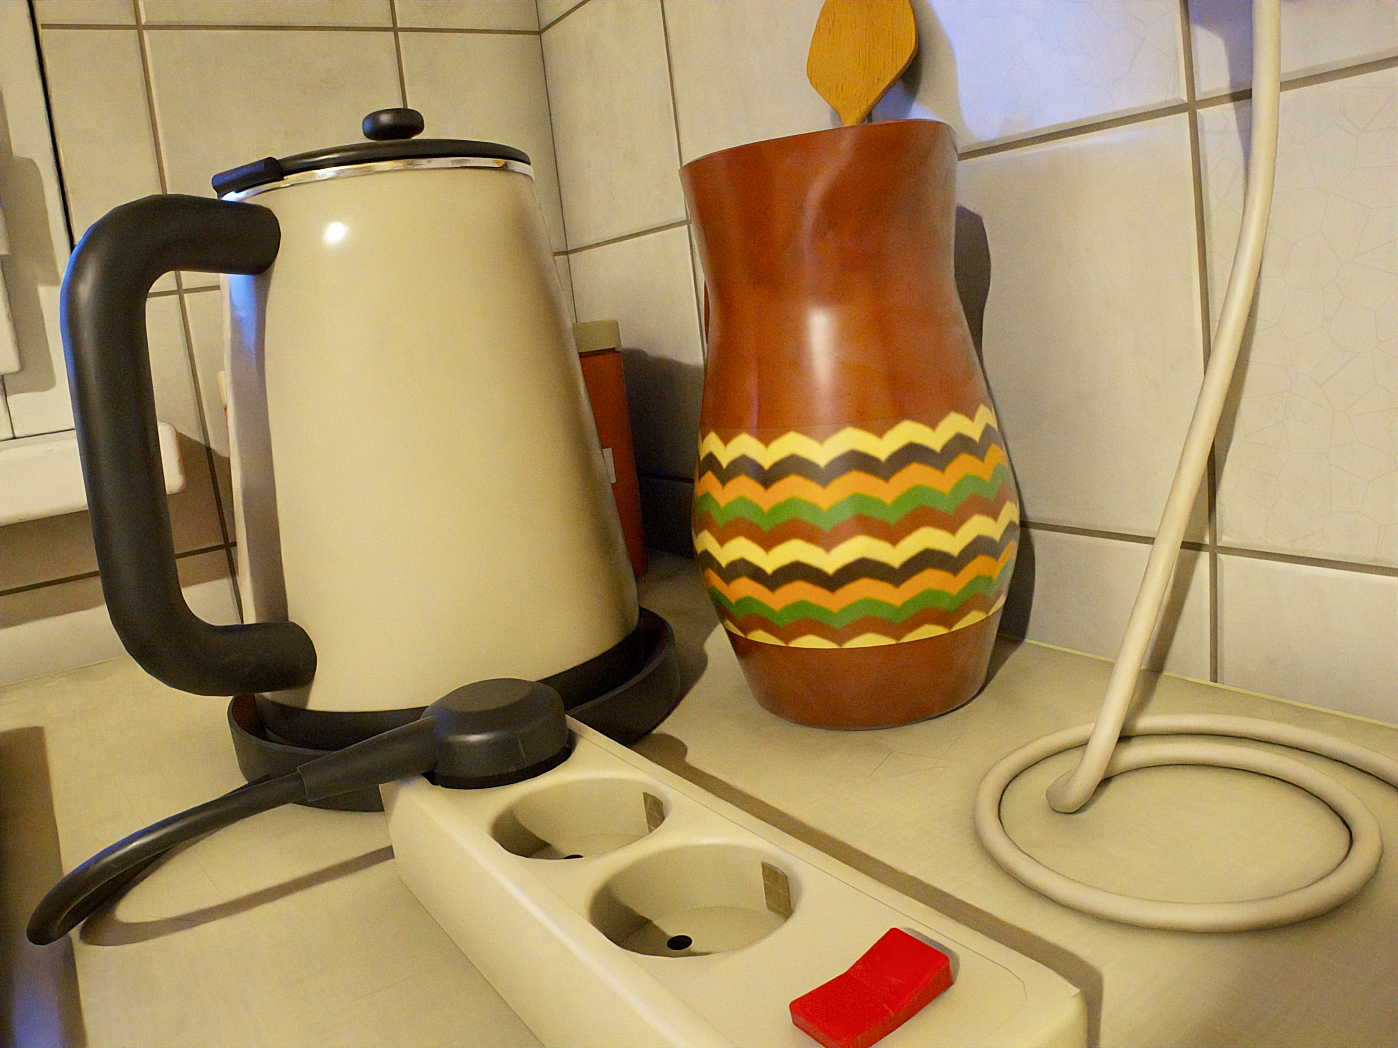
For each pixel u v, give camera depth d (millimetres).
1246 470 324
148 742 412
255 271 324
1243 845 247
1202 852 247
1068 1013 146
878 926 175
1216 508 336
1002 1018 147
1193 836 255
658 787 243
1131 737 317
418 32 616
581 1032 185
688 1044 150
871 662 334
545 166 672
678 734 368
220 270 313
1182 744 293
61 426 566
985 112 383
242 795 232
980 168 391
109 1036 221
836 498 321
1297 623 319
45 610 527
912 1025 148
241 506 351
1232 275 253
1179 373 338
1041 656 398
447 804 242
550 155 674
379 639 329
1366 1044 177
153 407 286
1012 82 370
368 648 329
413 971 239
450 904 242
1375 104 269
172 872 298
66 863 309
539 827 249
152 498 283
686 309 581
